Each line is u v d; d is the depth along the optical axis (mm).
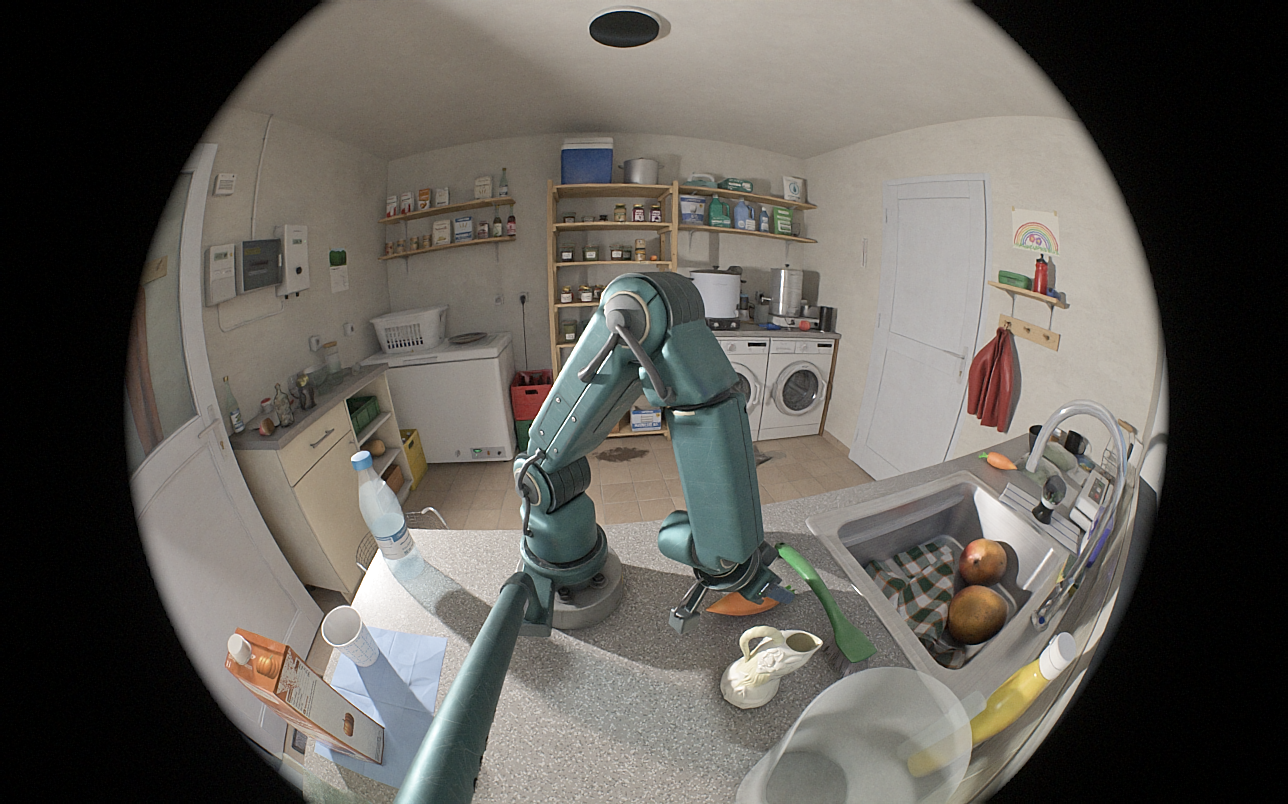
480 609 416
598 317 237
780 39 853
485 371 2158
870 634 359
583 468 384
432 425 2219
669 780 215
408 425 2183
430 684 287
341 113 933
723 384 232
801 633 283
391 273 2317
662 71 1285
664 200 2466
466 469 2348
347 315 1799
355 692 234
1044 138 444
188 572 279
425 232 2263
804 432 2846
